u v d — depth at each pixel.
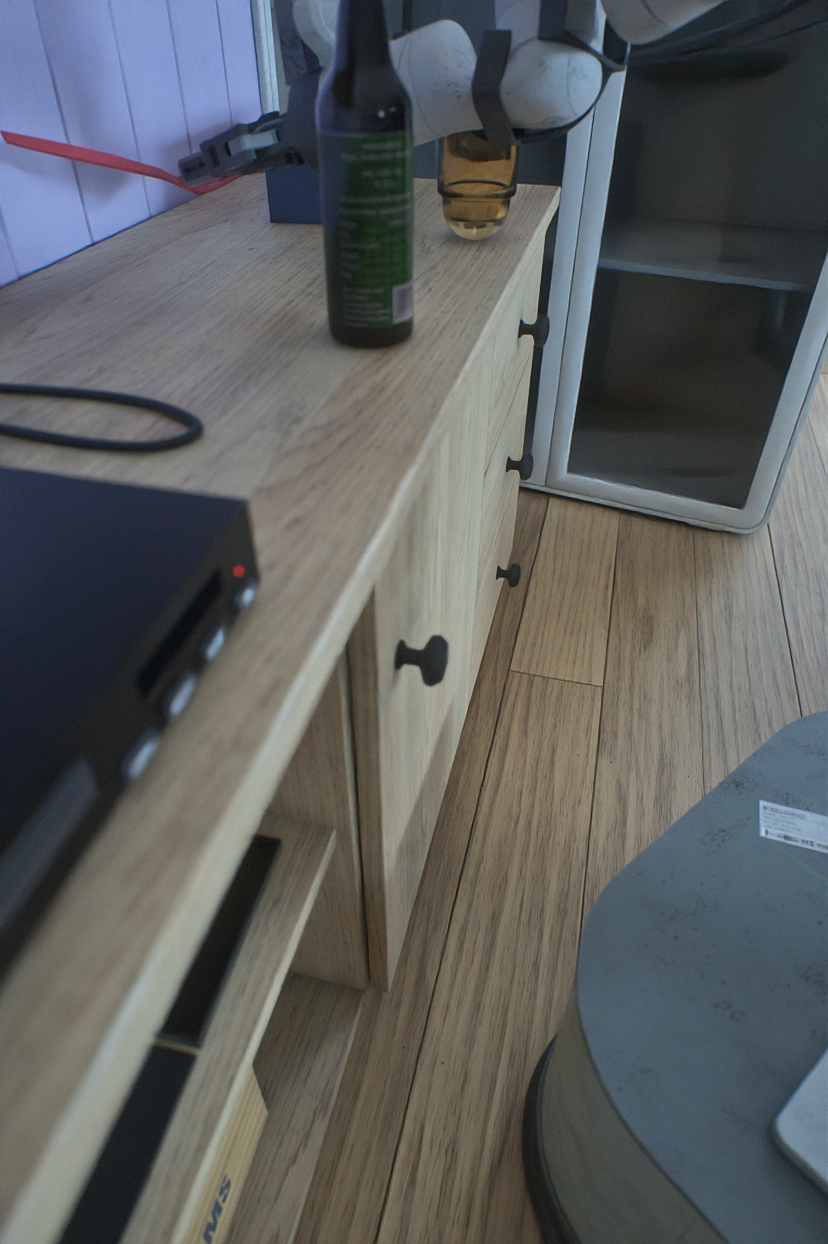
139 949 0.202
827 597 1.292
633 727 1.067
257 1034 0.445
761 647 1.195
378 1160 0.676
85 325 0.562
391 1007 0.776
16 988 0.194
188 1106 0.411
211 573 0.271
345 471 0.398
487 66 0.533
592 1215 0.543
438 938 0.832
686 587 1.311
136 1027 0.195
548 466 1.490
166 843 0.227
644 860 0.566
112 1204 0.375
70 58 0.674
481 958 0.815
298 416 0.447
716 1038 0.471
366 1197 0.655
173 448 0.416
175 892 0.215
